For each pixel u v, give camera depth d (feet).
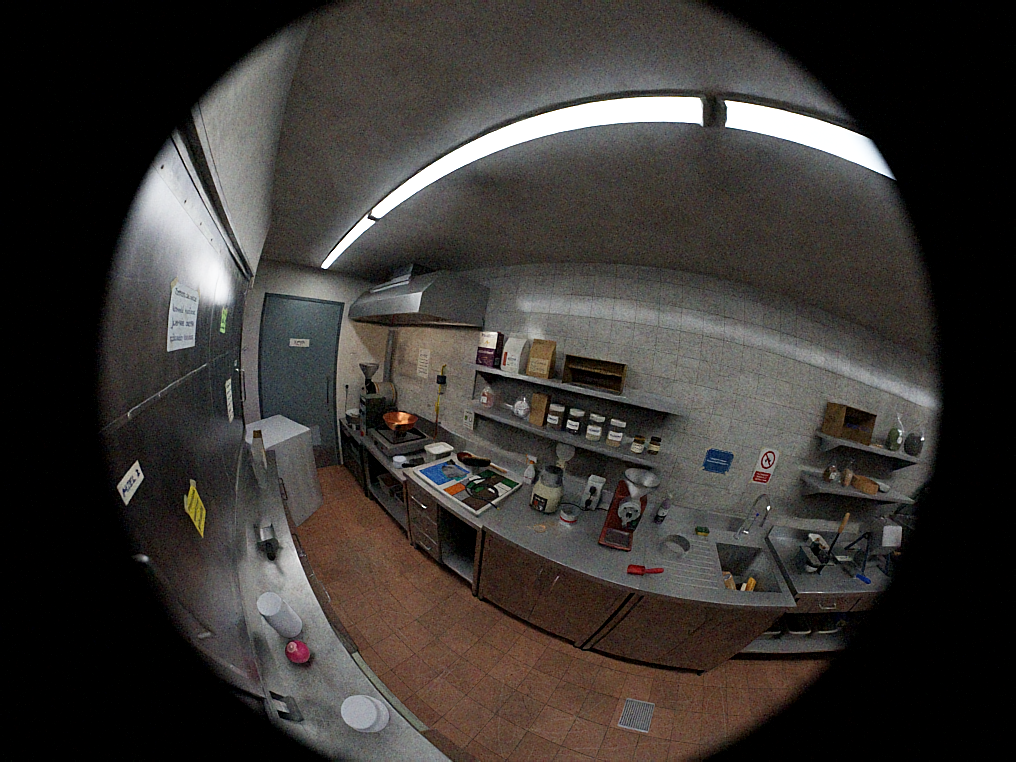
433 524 4.280
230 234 0.738
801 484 1.958
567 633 2.566
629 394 4.330
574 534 3.448
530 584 3.010
